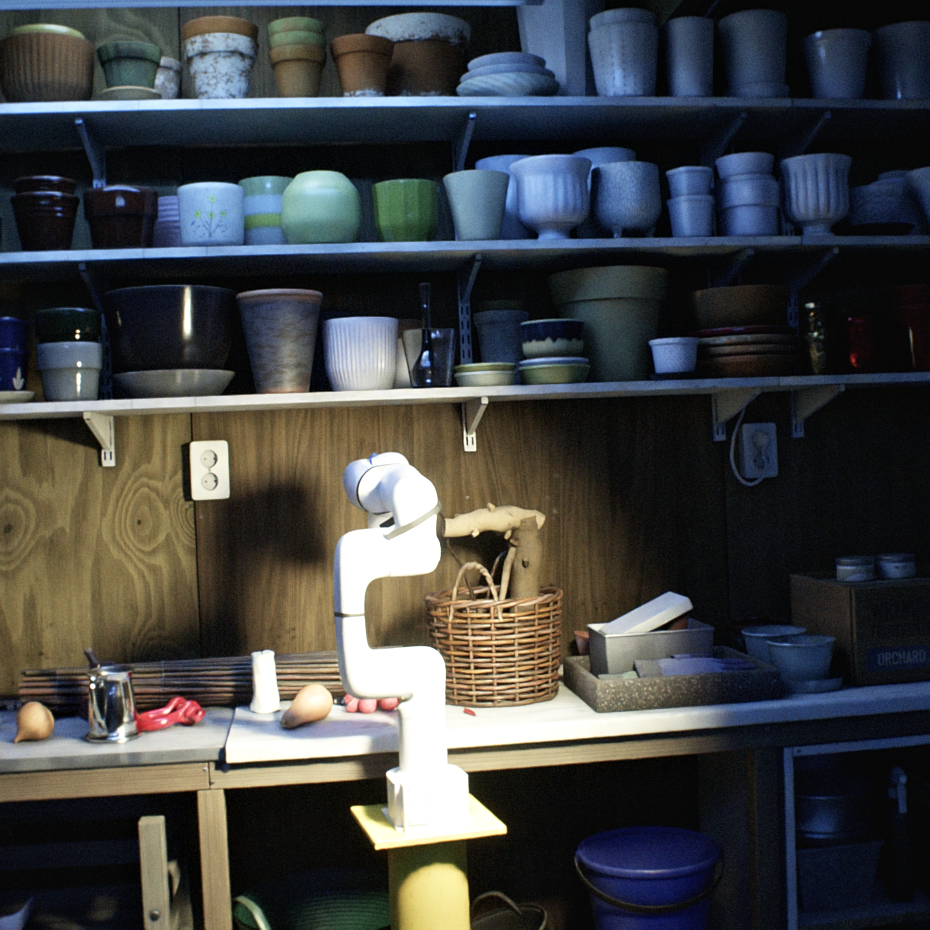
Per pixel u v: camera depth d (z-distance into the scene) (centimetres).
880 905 240.5
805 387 275.2
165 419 273.1
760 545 290.5
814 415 292.6
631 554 286.5
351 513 278.2
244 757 215.5
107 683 223.0
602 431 285.9
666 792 287.0
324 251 248.1
